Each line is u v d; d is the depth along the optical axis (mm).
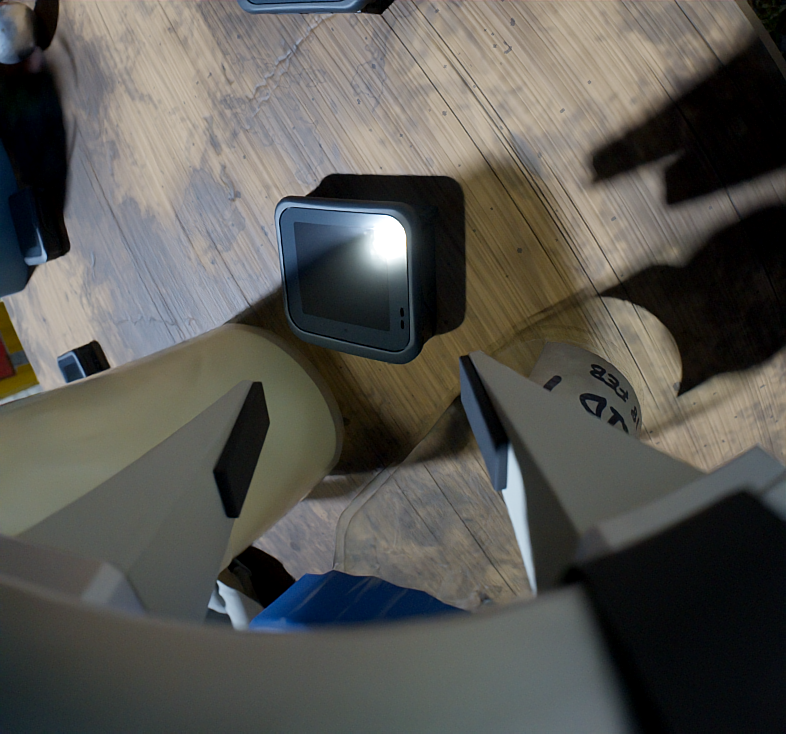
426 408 166
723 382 97
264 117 203
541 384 101
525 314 142
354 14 173
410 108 163
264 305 214
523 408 60
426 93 159
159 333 270
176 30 233
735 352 96
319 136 187
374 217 155
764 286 91
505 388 69
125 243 281
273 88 199
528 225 141
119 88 268
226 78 215
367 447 184
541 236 138
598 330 126
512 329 145
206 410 80
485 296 150
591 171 127
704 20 103
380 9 166
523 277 142
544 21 133
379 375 178
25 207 337
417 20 159
